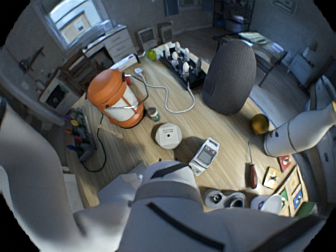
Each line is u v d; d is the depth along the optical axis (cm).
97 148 31.8
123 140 31.8
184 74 34.6
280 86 113.3
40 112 83.5
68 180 79.5
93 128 35.6
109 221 8.0
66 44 88.0
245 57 18.1
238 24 153.1
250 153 23.6
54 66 92.5
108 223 7.5
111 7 86.3
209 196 19.7
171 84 38.5
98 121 36.6
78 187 89.9
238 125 28.8
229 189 21.9
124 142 31.5
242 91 23.4
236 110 28.6
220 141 27.8
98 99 18.5
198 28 212.7
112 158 29.7
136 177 24.1
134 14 120.8
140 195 7.8
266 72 83.7
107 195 16.9
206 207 20.8
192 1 134.2
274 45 109.6
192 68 40.4
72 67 92.4
